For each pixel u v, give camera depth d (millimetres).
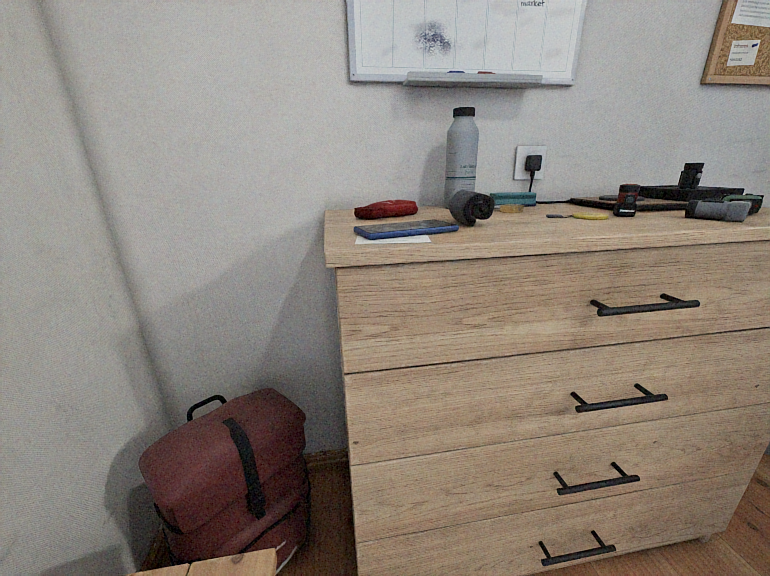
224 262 858
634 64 855
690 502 774
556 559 694
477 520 674
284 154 795
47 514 568
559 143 894
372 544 643
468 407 563
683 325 579
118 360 780
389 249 433
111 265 781
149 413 888
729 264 549
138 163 753
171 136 745
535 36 785
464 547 694
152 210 790
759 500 995
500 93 827
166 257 831
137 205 781
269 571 443
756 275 567
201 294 877
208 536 659
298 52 730
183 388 961
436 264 464
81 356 669
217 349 937
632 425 648
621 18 813
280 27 710
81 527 637
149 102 717
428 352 512
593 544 769
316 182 828
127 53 683
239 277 878
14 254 545
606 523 748
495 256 461
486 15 754
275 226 848
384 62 753
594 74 848
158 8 667
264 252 866
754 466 766
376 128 808
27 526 532
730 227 520
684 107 917
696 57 875
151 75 702
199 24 686
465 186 771
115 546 724
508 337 527
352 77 753
